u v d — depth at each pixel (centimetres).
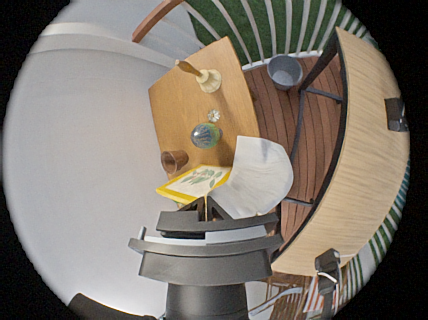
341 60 11.1
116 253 28.3
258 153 31.8
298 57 59.4
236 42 91.7
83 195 24.9
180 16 80.7
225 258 5.1
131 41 31.2
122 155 40.6
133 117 45.8
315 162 81.8
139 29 27.0
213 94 34.6
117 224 33.3
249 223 6.6
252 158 32.8
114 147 37.9
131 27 36.1
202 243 6.4
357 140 13.8
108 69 32.6
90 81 26.7
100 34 17.6
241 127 32.9
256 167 31.2
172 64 61.3
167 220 7.3
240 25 79.9
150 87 49.4
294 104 81.7
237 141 34.5
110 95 35.7
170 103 44.8
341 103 48.2
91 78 26.8
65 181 19.9
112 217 32.4
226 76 30.8
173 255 5.3
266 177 24.2
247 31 80.1
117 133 39.2
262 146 31.4
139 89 48.1
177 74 39.5
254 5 56.7
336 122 61.7
